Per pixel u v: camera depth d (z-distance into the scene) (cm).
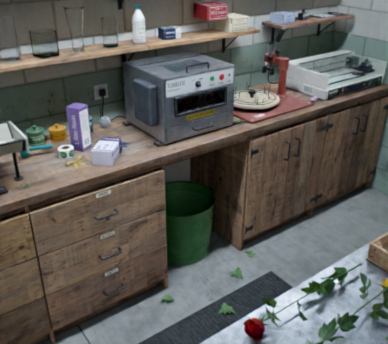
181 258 287.8
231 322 248.7
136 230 237.7
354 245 311.4
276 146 281.4
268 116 275.9
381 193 373.8
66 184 203.0
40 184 202.8
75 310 233.3
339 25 363.5
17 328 215.6
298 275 283.8
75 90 253.8
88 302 236.6
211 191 298.0
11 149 190.8
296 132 288.2
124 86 258.9
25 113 241.6
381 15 332.8
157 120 237.3
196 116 244.9
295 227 329.8
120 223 229.3
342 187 349.6
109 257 228.2
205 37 266.2
